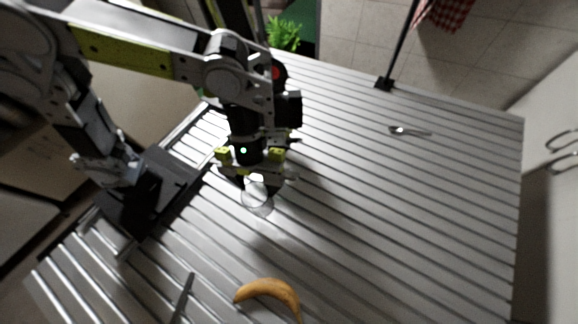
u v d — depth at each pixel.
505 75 0.900
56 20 0.176
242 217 0.506
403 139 0.581
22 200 1.140
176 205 0.538
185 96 1.532
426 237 0.446
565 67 0.737
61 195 1.328
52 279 0.469
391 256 0.436
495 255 0.417
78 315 0.427
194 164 0.601
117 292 0.444
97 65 1.019
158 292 0.442
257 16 1.845
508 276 0.397
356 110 0.653
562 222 0.514
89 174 0.395
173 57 0.214
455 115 0.608
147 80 1.254
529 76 0.860
